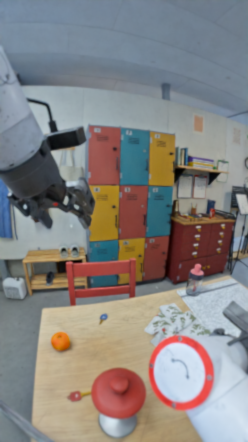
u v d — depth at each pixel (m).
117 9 0.801
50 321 0.597
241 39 0.909
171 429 0.260
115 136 1.546
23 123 0.152
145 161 1.686
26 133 0.159
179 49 1.198
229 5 0.639
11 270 2.044
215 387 0.120
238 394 0.107
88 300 1.783
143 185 1.764
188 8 0.738
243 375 0.127
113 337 0.546
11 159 0.163
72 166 1.766
